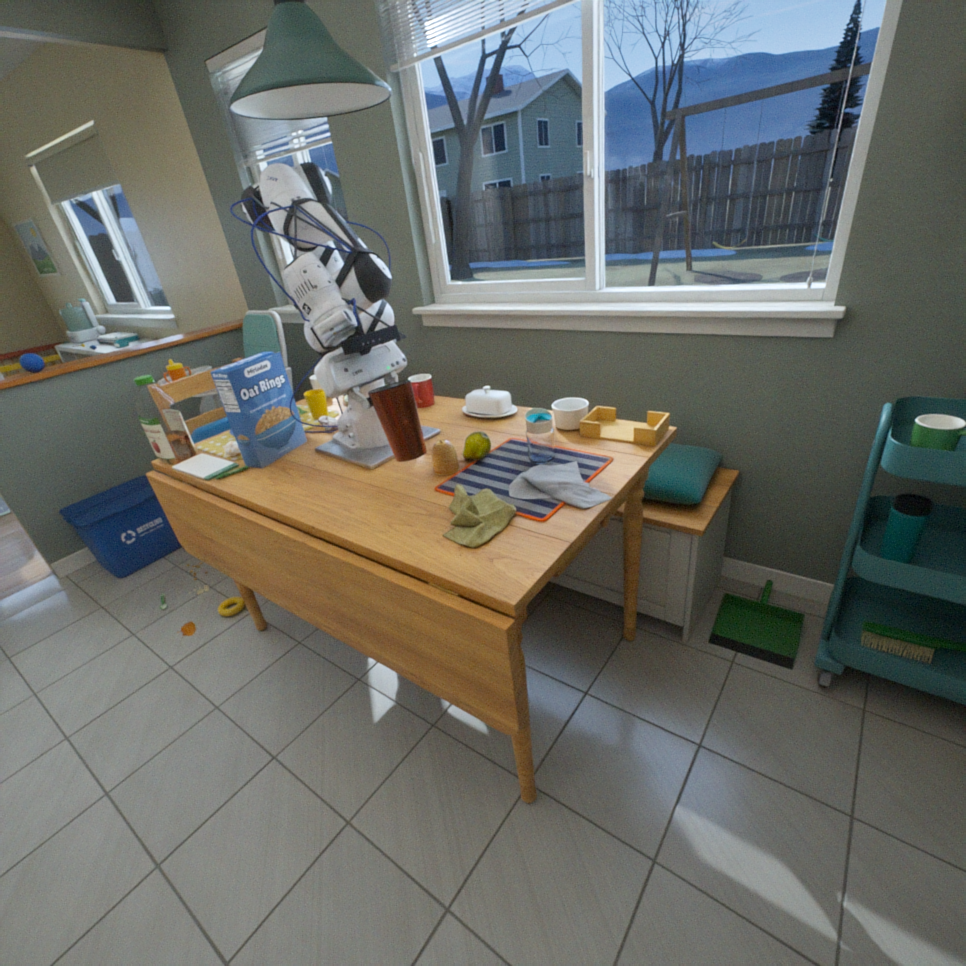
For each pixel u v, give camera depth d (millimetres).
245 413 1411
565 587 2013
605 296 1820
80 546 2569
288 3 1018
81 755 1600
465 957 1053
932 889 1065
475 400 1609
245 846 1297
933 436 1111
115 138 3068
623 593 1760
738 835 1185
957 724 1353
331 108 1259
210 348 2873
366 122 1992
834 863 1119
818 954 997
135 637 2060
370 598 1089
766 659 1596
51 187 3937
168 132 2745
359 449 1484
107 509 2367
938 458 1070
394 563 1022
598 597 1831
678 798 1272
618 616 1840
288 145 2328
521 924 1088
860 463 1520
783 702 1463
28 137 3715
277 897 1189
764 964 993
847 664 1395
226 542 1476
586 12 1486
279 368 1501
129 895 1235
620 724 1466
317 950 1093
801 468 1623
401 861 1222
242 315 3125
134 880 1262
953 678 1252
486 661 928
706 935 1038
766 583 1807
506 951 1053
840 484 1578
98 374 2484
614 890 1120
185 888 1232
